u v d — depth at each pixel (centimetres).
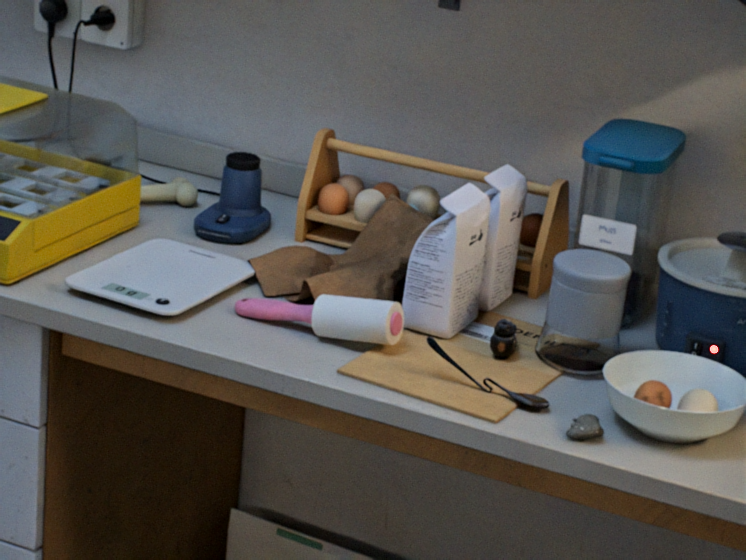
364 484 287.0
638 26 247.0
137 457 261.9
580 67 252.1
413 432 216.4
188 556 285.4
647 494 199.1
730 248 226.0
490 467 213.4
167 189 265.0
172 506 276.0
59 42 287.2
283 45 270.6
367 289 231.4
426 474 281.7
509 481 212.8
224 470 290.2
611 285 217.1
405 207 249.3
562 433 206.0
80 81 287.7
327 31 266.9
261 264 240.5
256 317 227.8
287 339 223.8
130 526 264.9
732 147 246.3
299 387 214.1
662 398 208.2
